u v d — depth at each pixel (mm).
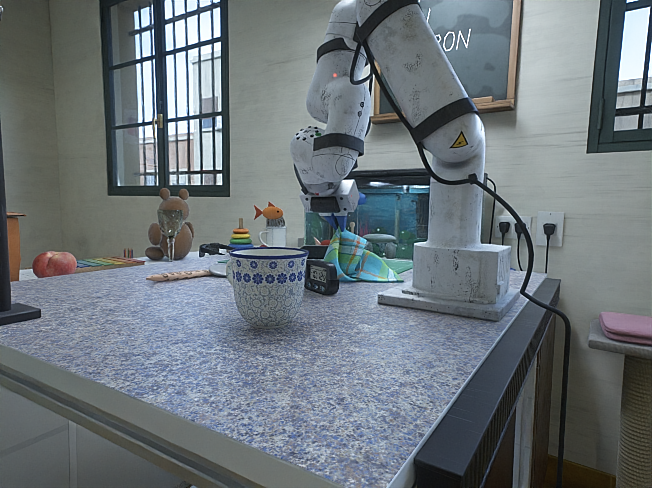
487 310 570
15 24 3019
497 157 1543
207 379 367
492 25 1515
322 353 434
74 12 3007
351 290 751
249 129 2196
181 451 323
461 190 631
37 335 481
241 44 2183
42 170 3204
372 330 516
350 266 836
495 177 1552
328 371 388
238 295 506
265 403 325
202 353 429
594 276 1407
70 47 3072
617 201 1359
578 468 1465
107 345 450
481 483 303
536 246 1494
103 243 3032
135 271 914
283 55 2042
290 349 444
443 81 539
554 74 1430
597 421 1434
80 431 1137
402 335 499
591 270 1410
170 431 312
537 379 1135
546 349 1259
